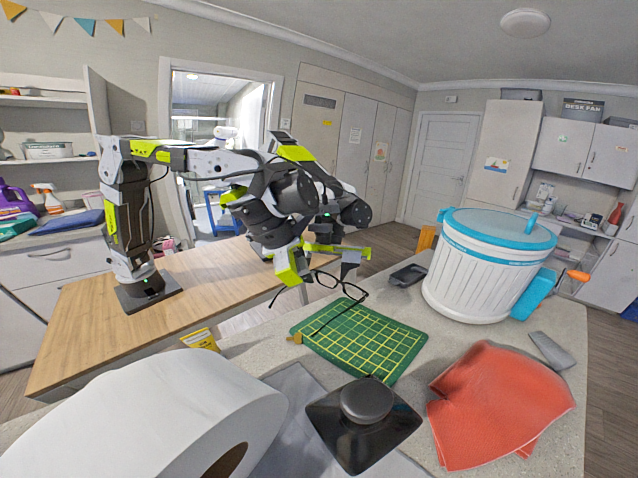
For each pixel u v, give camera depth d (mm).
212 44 871
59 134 516
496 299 392
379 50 1527
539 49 1070
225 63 1006
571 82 1432
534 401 209
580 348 325
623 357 868
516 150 1640
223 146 1769
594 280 1401
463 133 2413
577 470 108
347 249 439
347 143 2184
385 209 3147
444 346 361
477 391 234
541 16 693
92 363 149
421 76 2161
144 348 217
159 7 551
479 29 996
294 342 329
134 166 217
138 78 687
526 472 117
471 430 177
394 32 1181
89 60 478
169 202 1129
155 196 1047
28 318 337
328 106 1821
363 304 475
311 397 221
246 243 669
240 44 993
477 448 150
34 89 373
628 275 1204
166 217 1147
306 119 1722
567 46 926
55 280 417
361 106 2088
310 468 120
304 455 133
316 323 389
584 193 1720
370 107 2180
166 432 60
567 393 206
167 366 110
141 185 241
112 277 331
